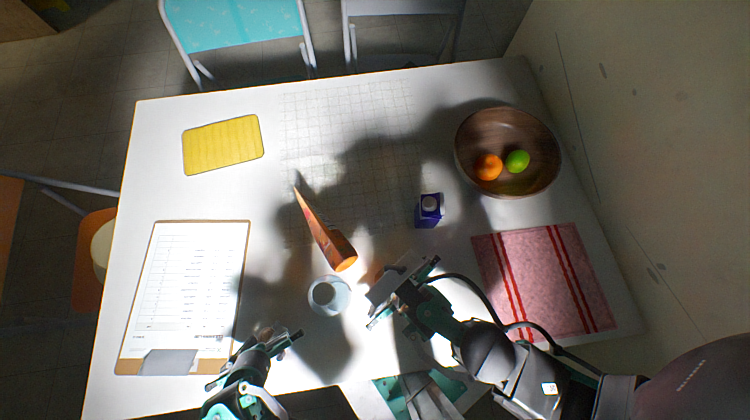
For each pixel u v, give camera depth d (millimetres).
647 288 554
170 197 668
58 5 1924
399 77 789
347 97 762
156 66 1779
